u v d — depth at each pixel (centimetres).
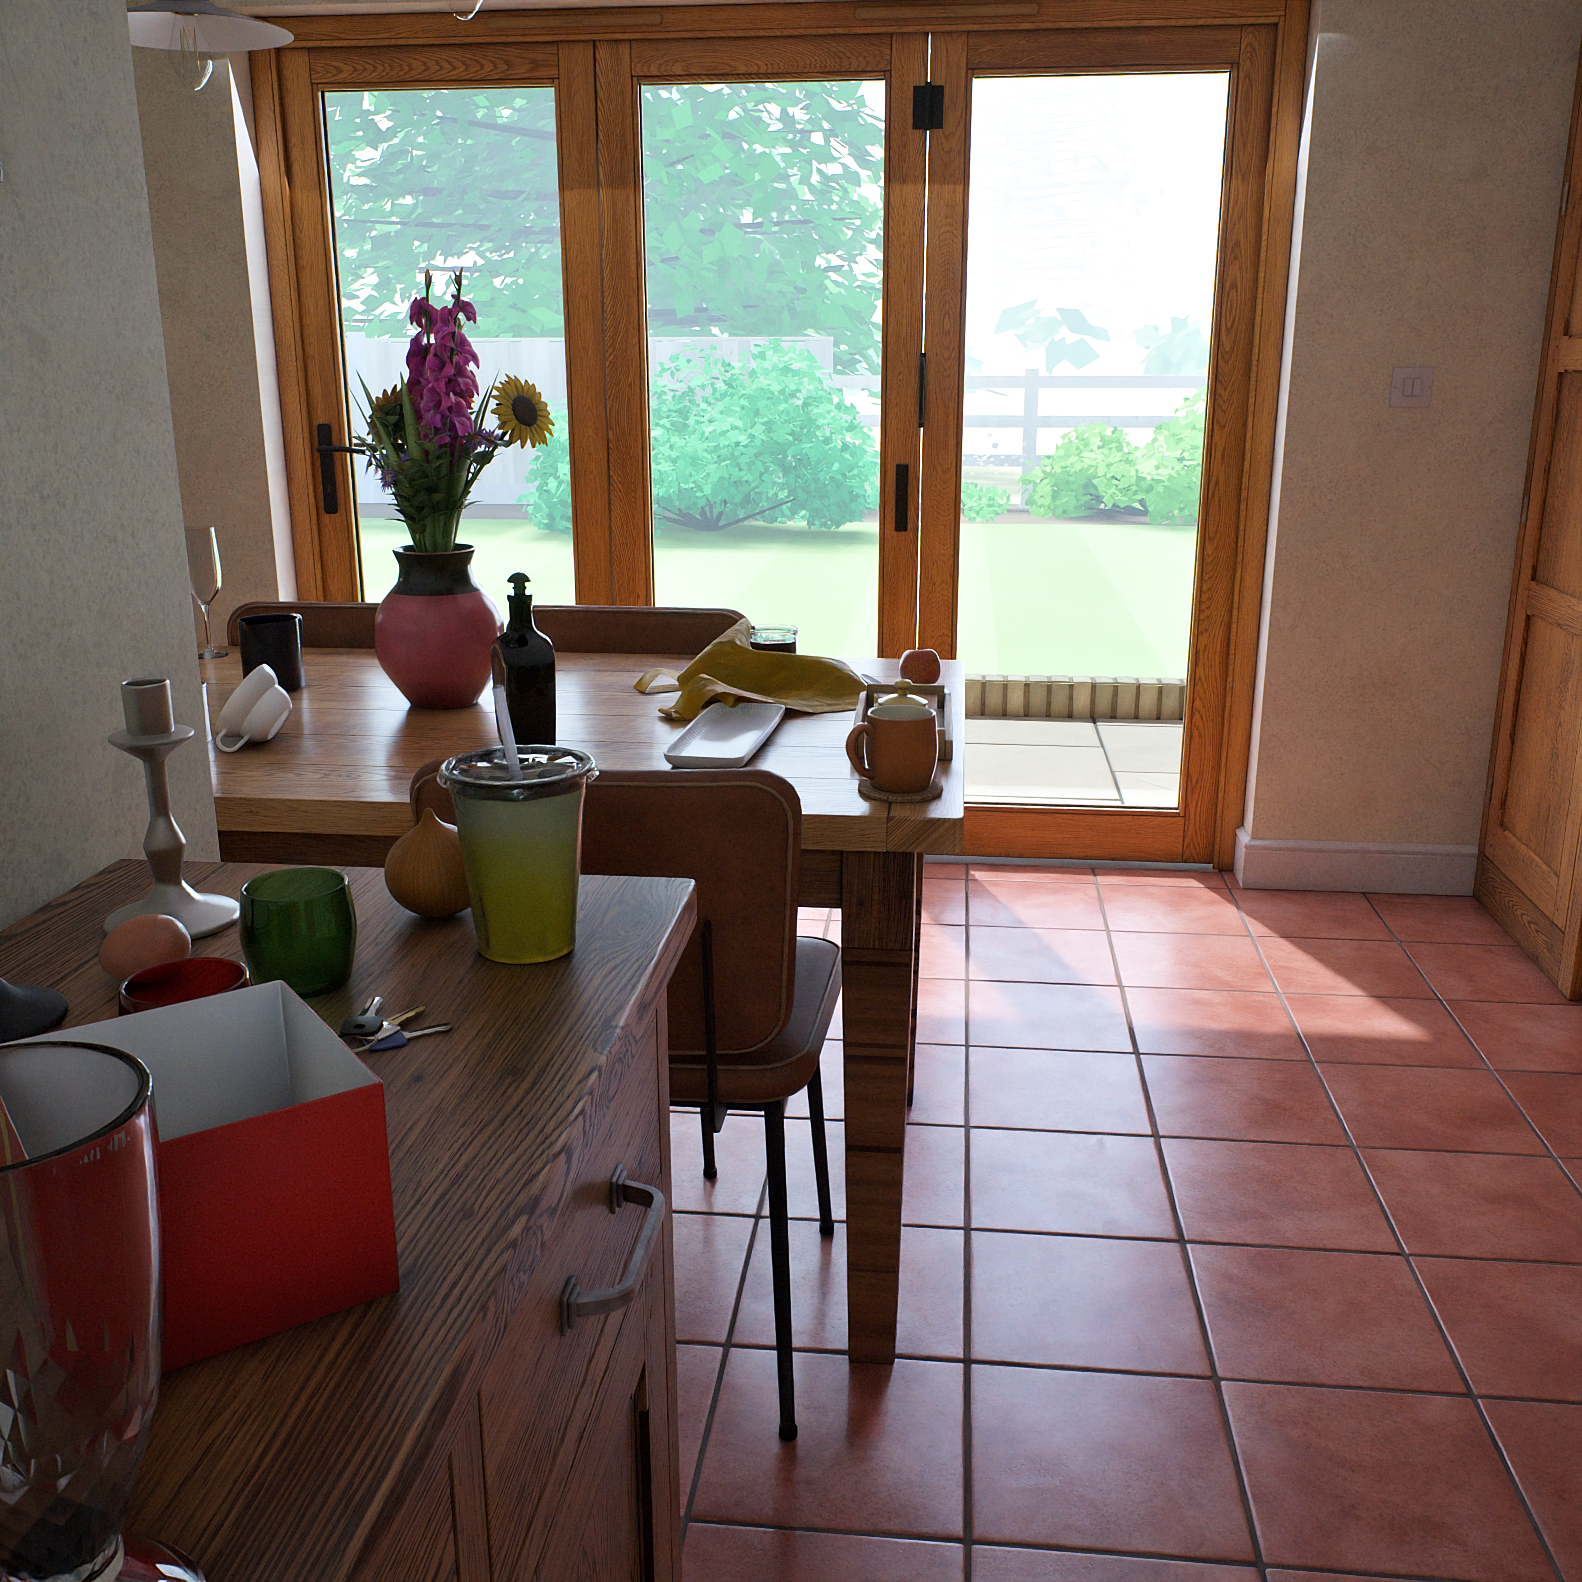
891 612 378.0
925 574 374.5
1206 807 382.7
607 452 375.4
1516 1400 192.6
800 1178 244.0
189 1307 60.2
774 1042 183.0
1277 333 349.0
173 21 228.6
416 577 217.3
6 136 107.5
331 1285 63.6
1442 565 348.9
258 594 382.0
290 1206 61.7
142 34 230.3
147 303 126.6
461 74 354.8
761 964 171.6
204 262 361.0
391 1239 64.7
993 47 340.9
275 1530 52.3
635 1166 106.9
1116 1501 175.8
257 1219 61.0
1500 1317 208.6
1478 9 317.9
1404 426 341.7
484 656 219.8
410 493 209.6
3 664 108.8
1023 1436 186.3
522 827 96.4
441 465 212.2
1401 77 322.8
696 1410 191.0
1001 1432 187.0
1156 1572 165.6
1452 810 363.9
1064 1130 258.7
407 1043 88.7
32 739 112.5
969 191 350.0
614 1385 102.0
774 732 209.2
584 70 351.6
